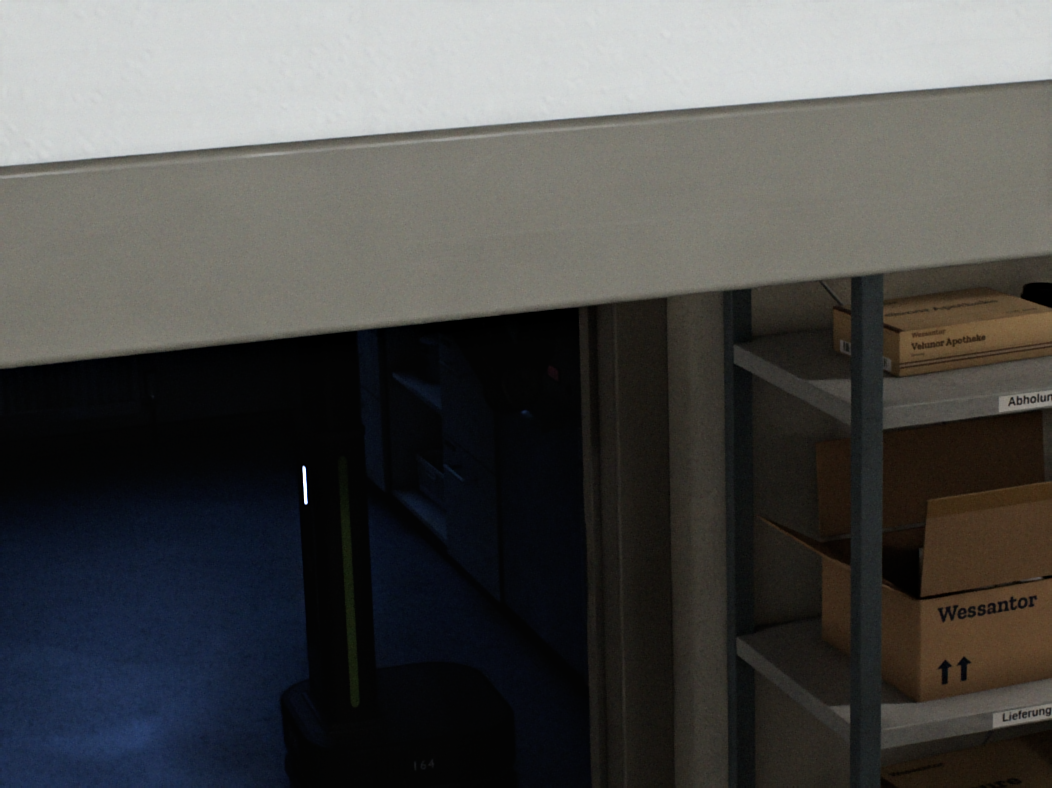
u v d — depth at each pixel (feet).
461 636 21.026
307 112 3.218
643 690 11.587
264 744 18.878
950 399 10.168
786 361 10.864
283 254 3.212
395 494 23.810
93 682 20.247
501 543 20.643
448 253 3.284
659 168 3.353
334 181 3.211
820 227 3.450
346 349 16.349
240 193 3.175
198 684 20.134
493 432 20.411
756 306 11.367
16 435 26.724
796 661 11.217
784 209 3.426
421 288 3.283
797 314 11.443
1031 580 10.983
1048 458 12.060
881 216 3.477
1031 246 3.566
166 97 3.155
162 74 3.146
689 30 3.362
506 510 20.402
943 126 3.476
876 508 10.160
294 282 3.225
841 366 10.748
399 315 3.282
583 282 3.355
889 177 3.467
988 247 3.543
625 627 11.481
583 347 11.412
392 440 23.760
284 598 22.105
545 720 19.166
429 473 23.355
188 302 3.186
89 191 3.112
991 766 11.727
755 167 3.398
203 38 3.153
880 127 3.445
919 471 11.511
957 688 10.746
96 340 3.158
